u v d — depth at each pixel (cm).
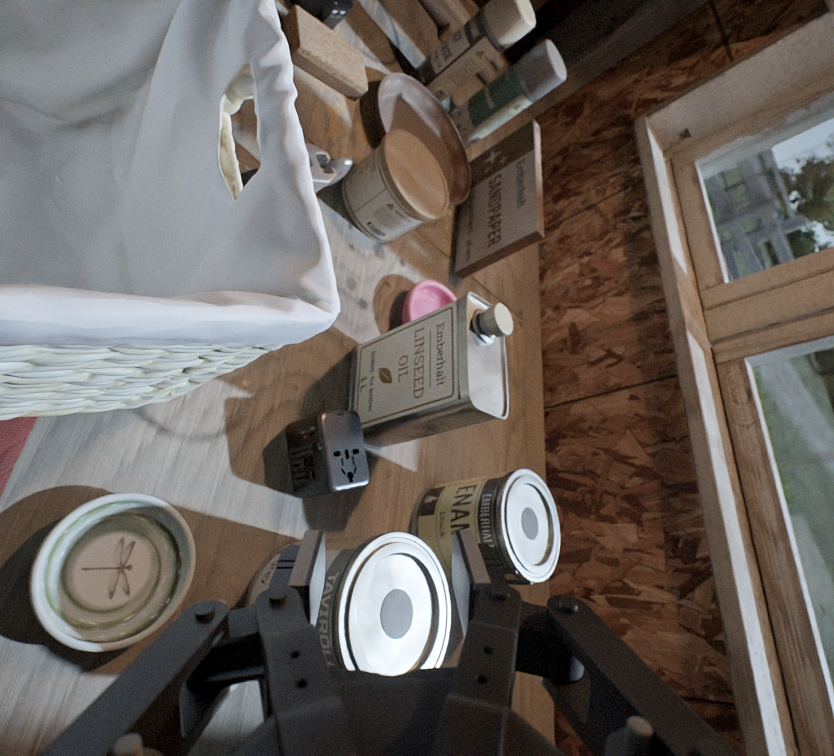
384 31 80.1
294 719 9.4
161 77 31.8
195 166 33.1
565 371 87.2
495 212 75.4
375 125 71.3
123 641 31.6
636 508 69.8
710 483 63.5
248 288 27.5
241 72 30.4
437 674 11.8
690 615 60.5
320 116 62.9
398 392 48.4
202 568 38.4
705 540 62.5
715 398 75.6
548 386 88.4
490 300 82.6
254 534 42.2
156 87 32.2
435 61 78.4
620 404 77.6
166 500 37.8
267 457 45.0
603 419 78.6
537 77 76.4
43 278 34.3
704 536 62.8
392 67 79.0
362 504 51.6
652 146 92.9
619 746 10.7
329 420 44.4
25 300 16.5
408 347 49.4
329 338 54.2
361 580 33.9
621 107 103.7
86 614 31.7
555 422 84.5
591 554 71.6
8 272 32.9
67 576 31.5
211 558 39.1
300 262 27.4
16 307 16.3
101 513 33.4
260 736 10.0
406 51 83.8
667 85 97.2
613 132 102.4
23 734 28.9
